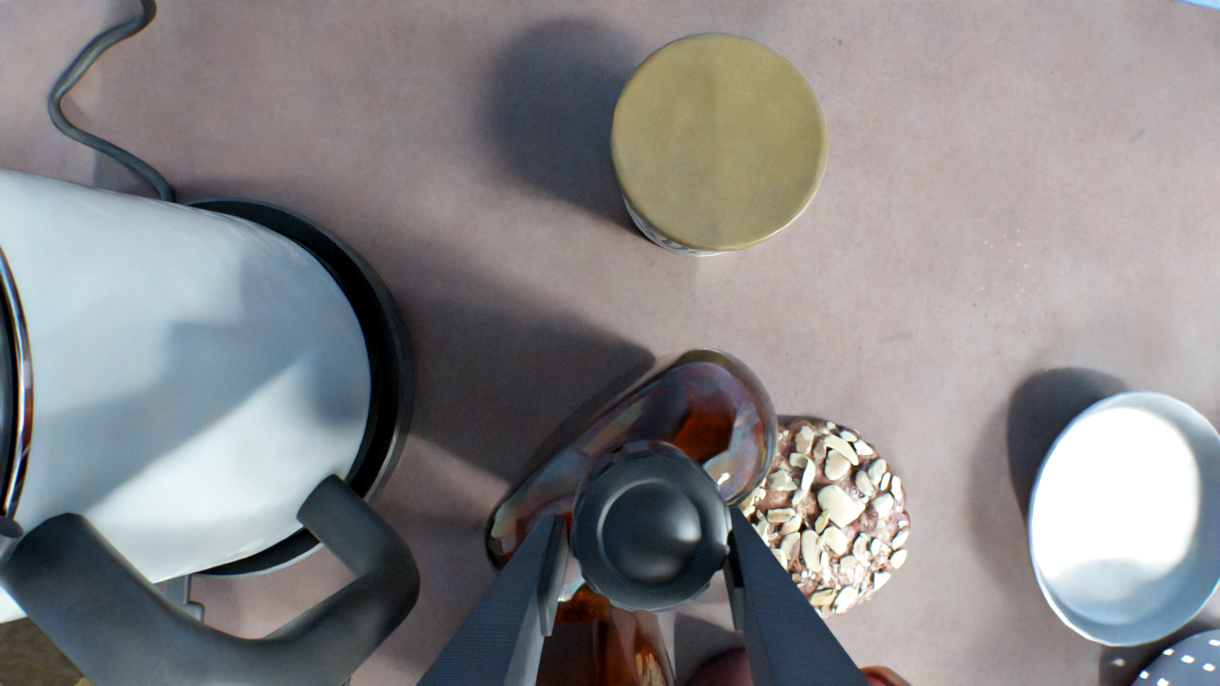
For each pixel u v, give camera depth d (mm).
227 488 213
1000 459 354
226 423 204
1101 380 358
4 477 128
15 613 156
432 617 338
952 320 356
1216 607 355
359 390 296
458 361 345
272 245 275
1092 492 347
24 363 132
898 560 336
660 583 134
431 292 346
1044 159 363
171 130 345
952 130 362
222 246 233
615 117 290
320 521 273
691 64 294
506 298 347
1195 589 337
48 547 139
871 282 355
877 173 359
